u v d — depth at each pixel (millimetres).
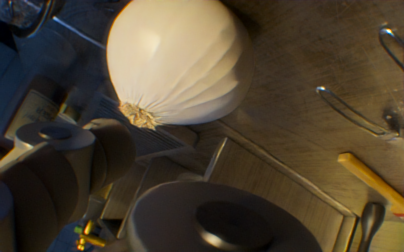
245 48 141
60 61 318
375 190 334
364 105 195
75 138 58
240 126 316
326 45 157
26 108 373
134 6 124
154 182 594
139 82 130
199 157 506
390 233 415
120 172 76
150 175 589
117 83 137
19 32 154
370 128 219
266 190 396
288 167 389
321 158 312
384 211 371
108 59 139
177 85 131
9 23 142
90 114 423
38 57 328
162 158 603
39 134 54
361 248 365
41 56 322
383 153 246
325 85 193
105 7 187
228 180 362
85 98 430
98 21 210
